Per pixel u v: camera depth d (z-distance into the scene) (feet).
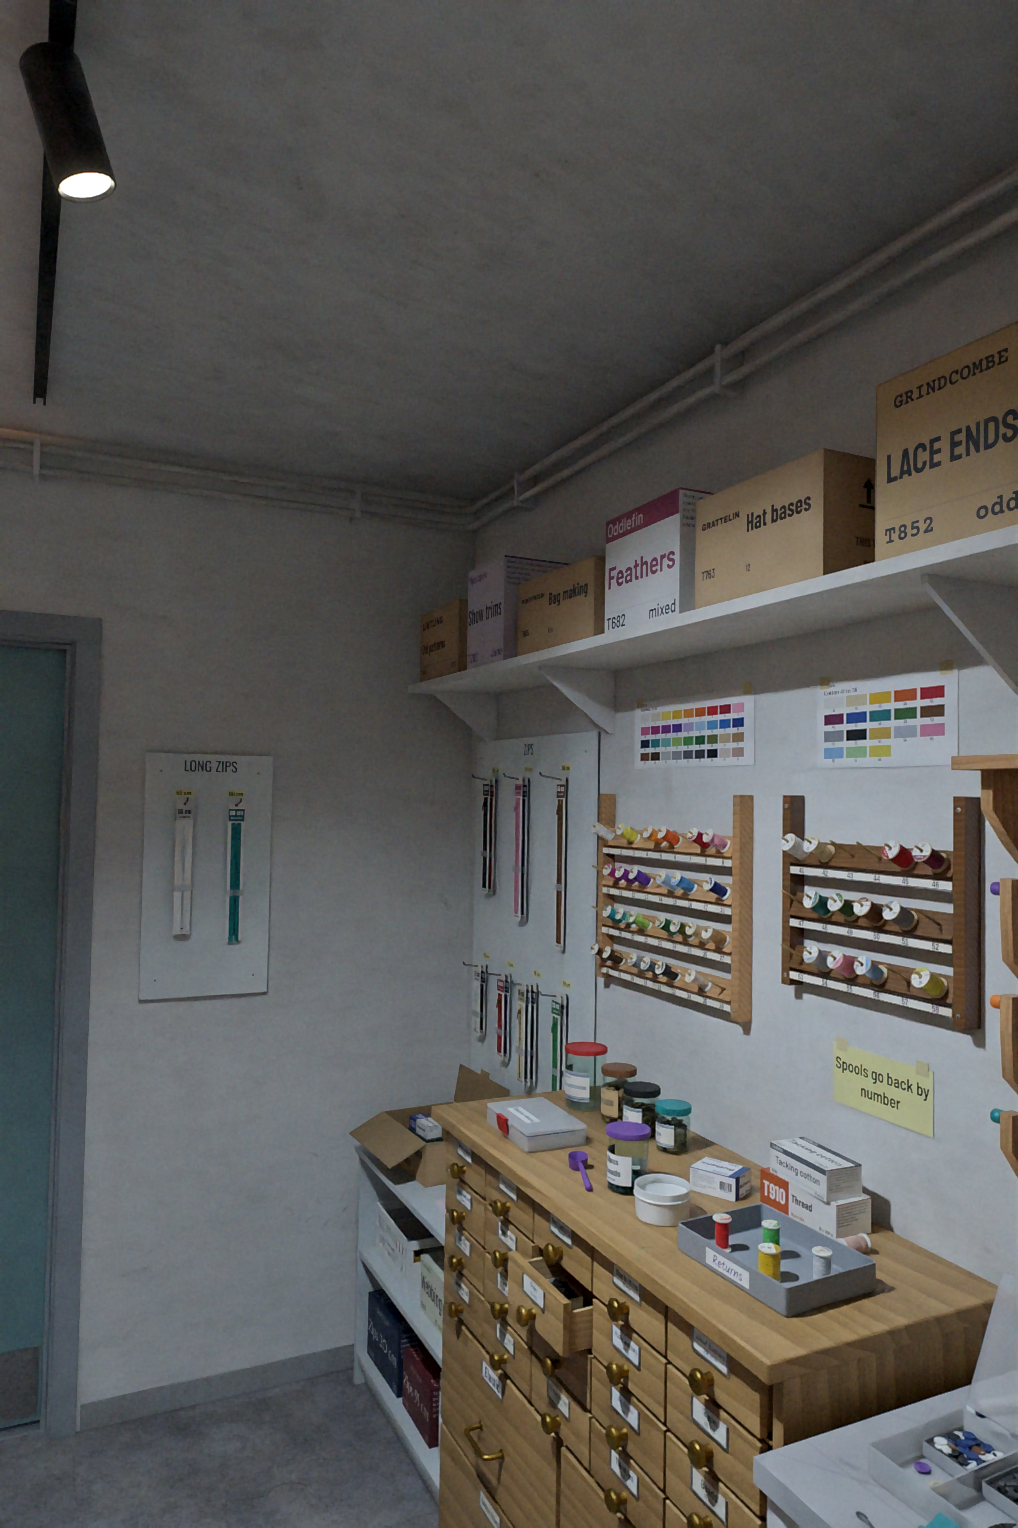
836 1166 5.219
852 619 5.531
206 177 5.050
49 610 8.731
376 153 4.838
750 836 6.386
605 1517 5.163
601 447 8.252
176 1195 9.051
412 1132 9.343
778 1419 4.104
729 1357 4.329
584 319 6.479
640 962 7.169
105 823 8.879
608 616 6.652
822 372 5.975
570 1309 5.702
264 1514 7.702
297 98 4.465
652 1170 6.069
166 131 4.704
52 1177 8.748
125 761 8.964
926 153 4.768
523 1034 8.694
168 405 8.042
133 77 4.351
